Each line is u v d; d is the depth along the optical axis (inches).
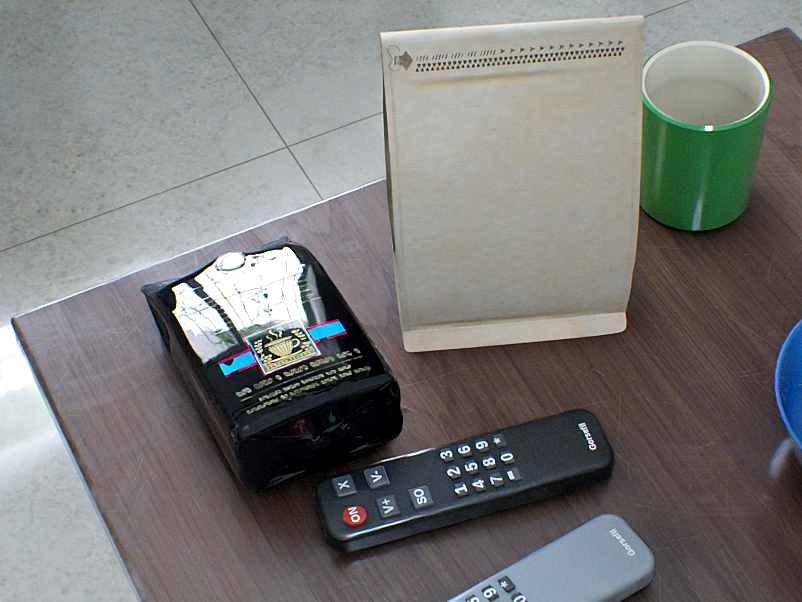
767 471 41.01
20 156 73.61
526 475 40.25
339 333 40.86
